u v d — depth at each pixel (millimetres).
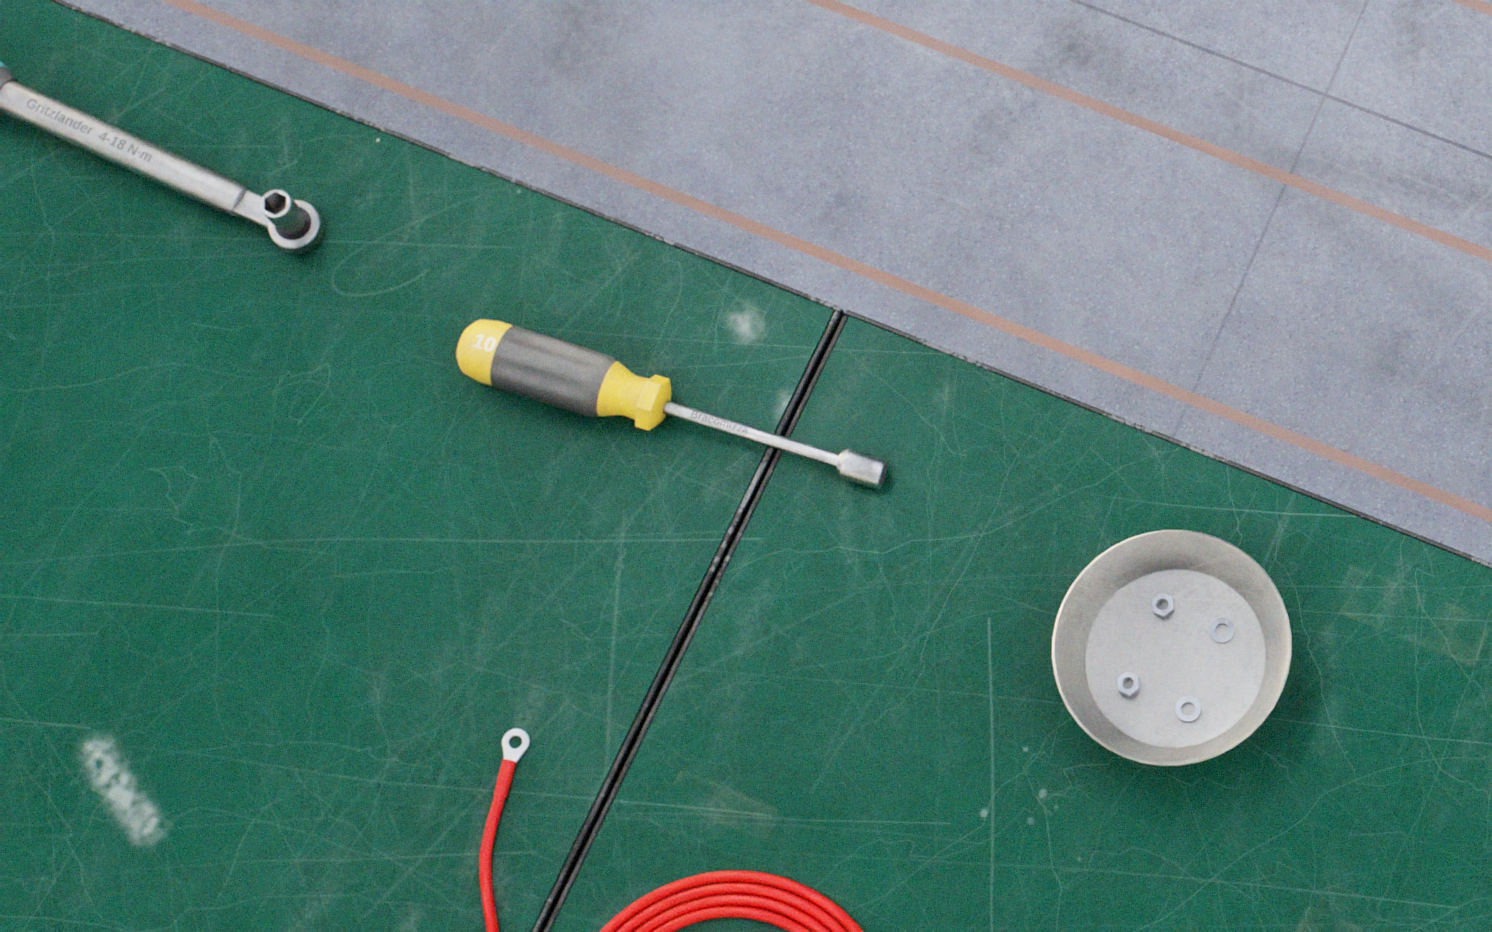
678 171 2434
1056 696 1488
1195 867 1462
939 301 2398
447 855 1465
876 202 2425
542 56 2465
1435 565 1507
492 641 1498
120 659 1496
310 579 1508
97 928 1455
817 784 1475
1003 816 1470
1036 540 1512
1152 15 2474
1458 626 1497
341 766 1479
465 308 1551
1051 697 1488
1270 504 1517
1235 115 2446
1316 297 2398
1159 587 1495
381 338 1547
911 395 1536
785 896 1453
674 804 1472
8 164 1577
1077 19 2473
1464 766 1476
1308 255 2409
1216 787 1473
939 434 1529
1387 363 2381
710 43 2468
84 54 1596
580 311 1550
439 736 1483
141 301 1553
